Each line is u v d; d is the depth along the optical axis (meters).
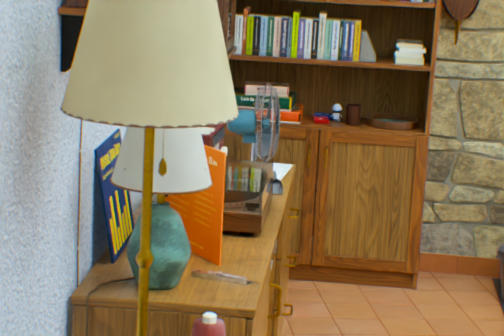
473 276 6.124
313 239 5.846
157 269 3.158
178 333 3.117
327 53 5.729
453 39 5.929
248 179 4.437
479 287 5.957
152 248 3.146
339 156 5.761
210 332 2.438
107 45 2.486
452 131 6.016
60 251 3.031
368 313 5.505
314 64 5.711
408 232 5.798
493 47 5.917
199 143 3.130
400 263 5.829
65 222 3.061
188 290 3.203
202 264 3.428
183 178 3.081
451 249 6.134
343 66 5.979
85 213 3.283
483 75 5.949
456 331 5.339
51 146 2.867
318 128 5.752
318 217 5.822
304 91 6.022
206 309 3.097
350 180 5.779
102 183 3.359
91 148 3.300
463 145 6.036
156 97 2.464
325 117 5.874
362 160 5.754
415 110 5.989
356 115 5.798
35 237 2.781
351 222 5.819
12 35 2.490
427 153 5.731
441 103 5.993
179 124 2.476
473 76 5.954
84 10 2.827
